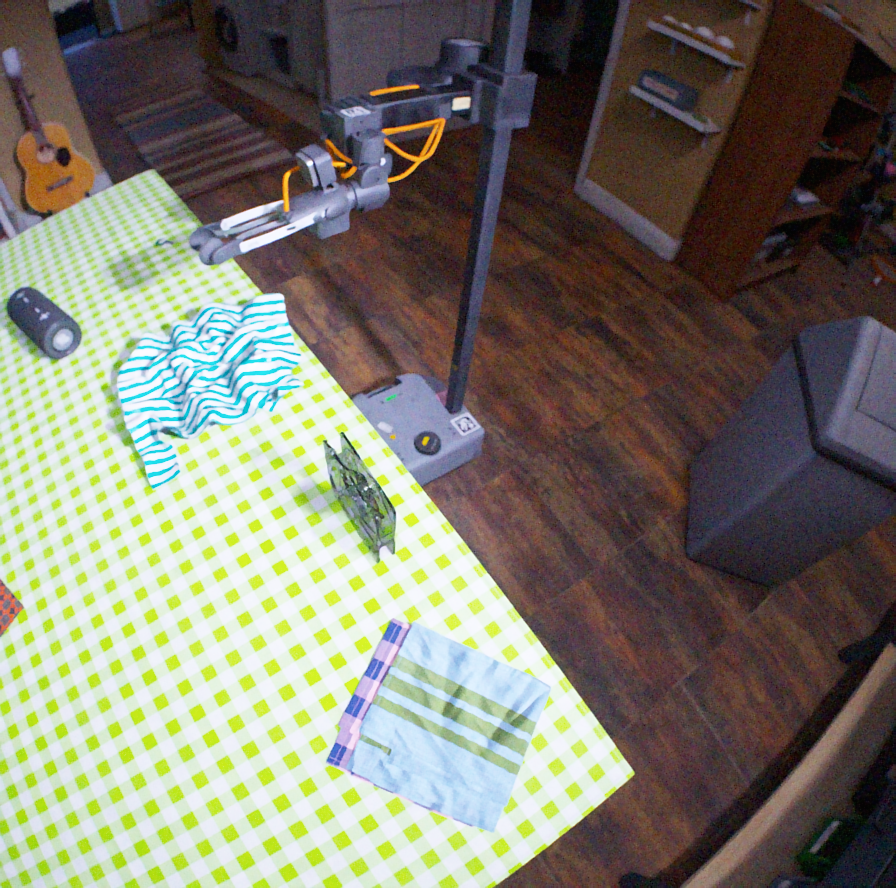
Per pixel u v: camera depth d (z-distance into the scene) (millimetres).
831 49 723
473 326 1123
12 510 658
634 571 1405
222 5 2517
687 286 1934
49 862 477
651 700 1260
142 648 582
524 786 523
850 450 815
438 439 1366
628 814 1147
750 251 1641
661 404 1650
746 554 1274
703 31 1038
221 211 2130
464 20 1855
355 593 610
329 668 575
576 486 1513
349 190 635
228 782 524
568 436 1586
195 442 697
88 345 786
